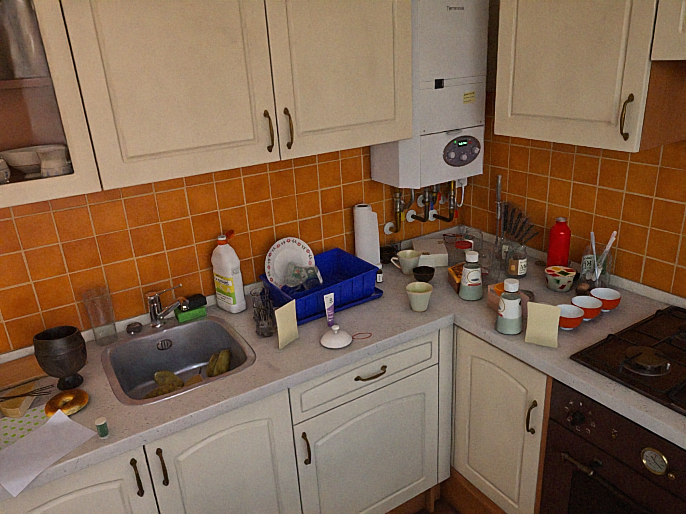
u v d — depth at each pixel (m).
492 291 1.771
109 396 1.455
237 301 1.857
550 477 1.605
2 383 1.518
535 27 1.600
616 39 1.406
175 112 1.418
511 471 1.758
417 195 2.332
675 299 1.738
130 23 1.305
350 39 1.624
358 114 1.712
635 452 1.335
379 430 1.781
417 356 1.777
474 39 1.933
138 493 1.369
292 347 1.638
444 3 1.822
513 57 1.696
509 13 1.665
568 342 1.575
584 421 1.448
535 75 1.639
